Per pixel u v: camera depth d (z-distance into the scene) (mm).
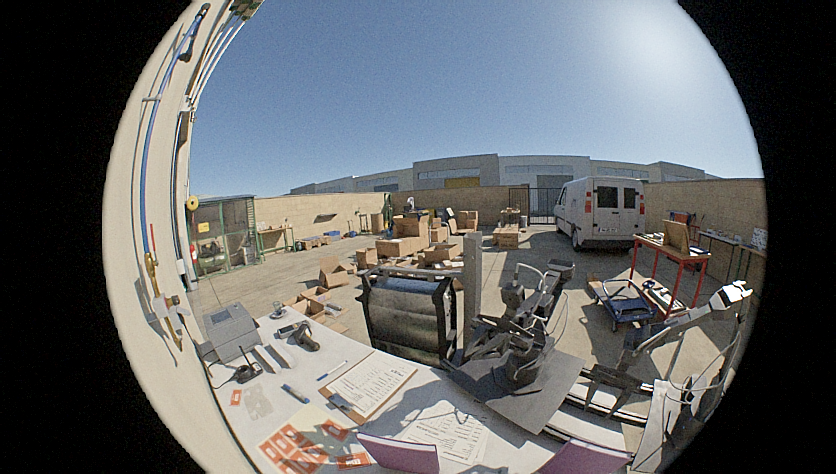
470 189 10115
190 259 2119
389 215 9550
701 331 598
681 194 2339
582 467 118
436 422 424
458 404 492
